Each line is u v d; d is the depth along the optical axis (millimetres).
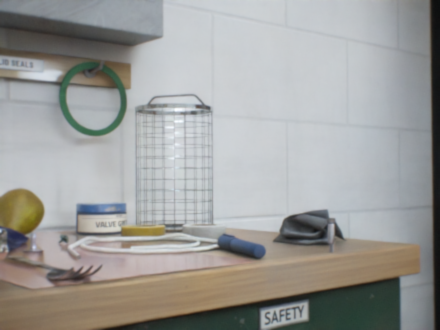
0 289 547
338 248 840
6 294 523
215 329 682
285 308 747
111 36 1174
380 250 828
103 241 920
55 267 626
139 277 607
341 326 813
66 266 676
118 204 1071
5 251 728
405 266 860
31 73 1124
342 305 815
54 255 773
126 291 585
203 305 641
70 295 550
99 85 1209
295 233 892
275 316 737
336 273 771
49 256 763
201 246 875
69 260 725
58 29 1115
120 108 1215
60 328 543
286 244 893
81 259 733
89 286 563
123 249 787
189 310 630
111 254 779
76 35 1163
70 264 692
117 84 1211
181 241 945
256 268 688
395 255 846
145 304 598
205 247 819
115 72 1231
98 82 1208
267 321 729
